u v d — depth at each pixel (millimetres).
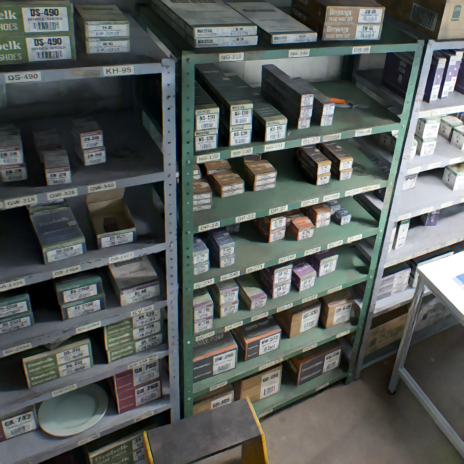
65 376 1910
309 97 1996
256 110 1920
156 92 2057
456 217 3153
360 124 2166
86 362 1934
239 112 1789
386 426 2856
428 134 2507
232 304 2247
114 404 2192
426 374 3197
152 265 2096
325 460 2635
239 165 2264
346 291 2792
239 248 2215
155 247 1824
